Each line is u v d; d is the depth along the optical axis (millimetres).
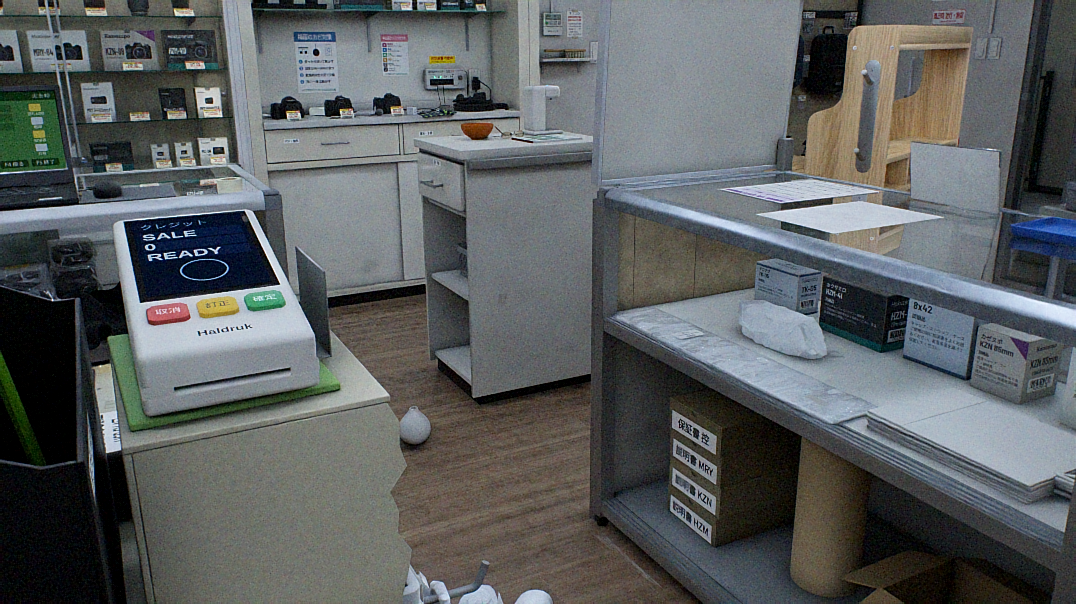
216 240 511
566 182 3004
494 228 2918
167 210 1940
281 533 447
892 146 3164
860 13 5902
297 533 451
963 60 3310
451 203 2932
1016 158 5113
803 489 1851
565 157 2949
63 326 555
